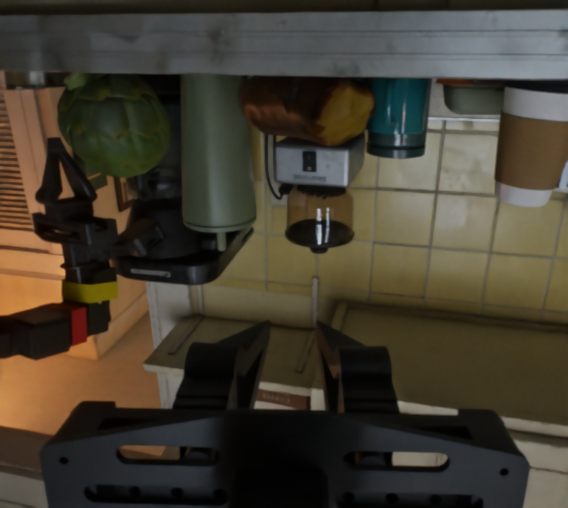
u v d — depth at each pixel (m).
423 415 0.169
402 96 0.659
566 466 0.714
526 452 0.721
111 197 3.170
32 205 2.845
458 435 0.165
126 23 0.323
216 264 0.751
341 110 0.378
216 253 0.765
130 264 0.749
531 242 0.921
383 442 0.149
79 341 0.576
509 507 0.155
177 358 1.005
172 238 0.733
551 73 0.278
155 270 0.743
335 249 1.018
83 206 0.572
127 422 0.167
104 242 0.539
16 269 3.028
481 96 0.647
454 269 0.975
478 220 0.928
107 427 0.168
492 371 0.851
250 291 1.107
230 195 0.553
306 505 0.139
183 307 1.141
